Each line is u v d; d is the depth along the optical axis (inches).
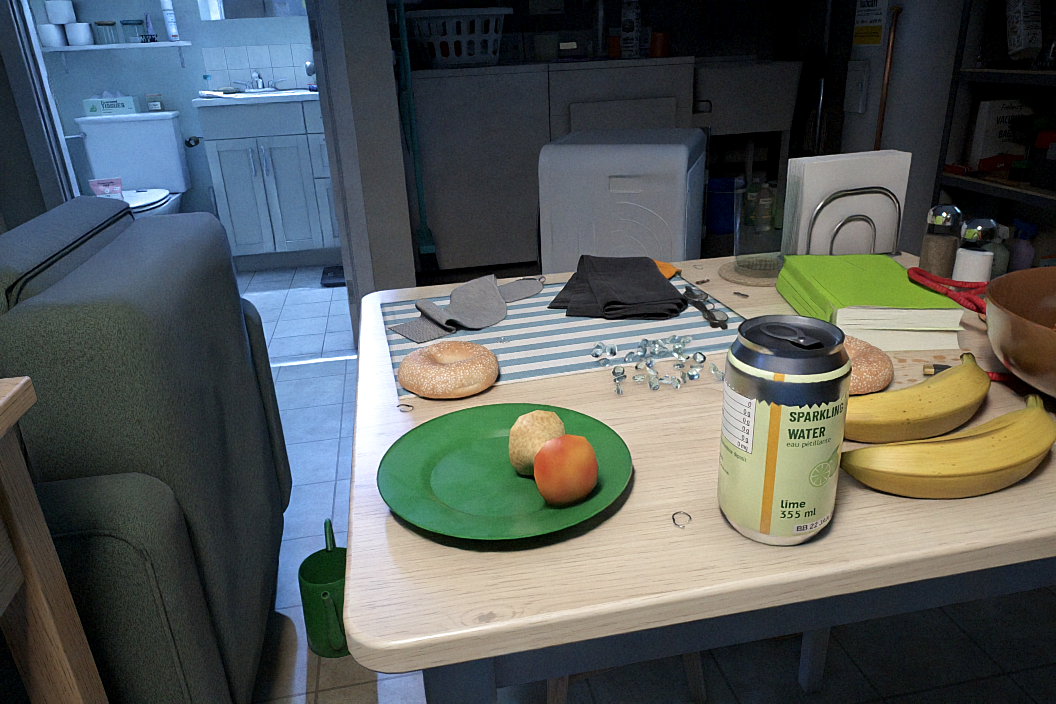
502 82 128.62
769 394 15.31
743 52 166.53
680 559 16.57
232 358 46.42
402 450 20.57
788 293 31.38
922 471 17.73
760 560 16.42
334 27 87.46
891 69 109.01
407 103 99.31
